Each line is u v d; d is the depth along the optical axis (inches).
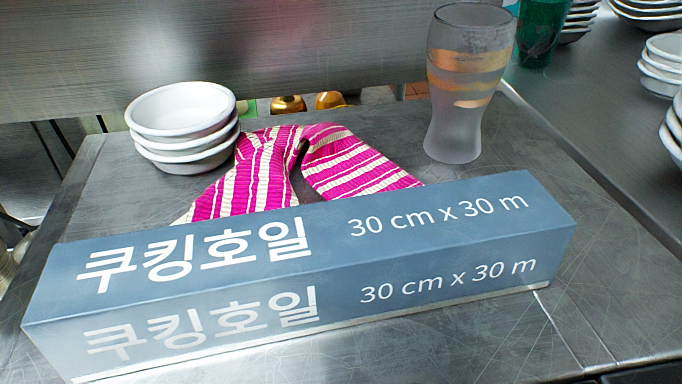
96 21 18.90
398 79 23.08
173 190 16.15
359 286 10.64
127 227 14.68
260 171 15.18
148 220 14.92
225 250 10.51
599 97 24.03
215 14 19.54
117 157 17.89
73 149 27.57
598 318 11.58
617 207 14.86
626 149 20.19
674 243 15.94
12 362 11.04
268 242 10.68
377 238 10.69
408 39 21.84
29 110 20.72
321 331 11.38
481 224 10.99
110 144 18.66
